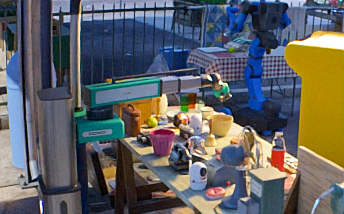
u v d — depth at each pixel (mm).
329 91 3924
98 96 2676
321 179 2397
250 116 6192
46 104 2489
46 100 2481
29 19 3977
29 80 4154
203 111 3881
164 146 3141
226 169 2850
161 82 2905
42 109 2501
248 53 6375
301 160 2495
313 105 4003
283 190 2249
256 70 6195
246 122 6172
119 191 3935
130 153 3680
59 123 2552
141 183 4599
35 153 4402
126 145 3364
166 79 2947
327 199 2385
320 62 3850
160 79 2899
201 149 3221
